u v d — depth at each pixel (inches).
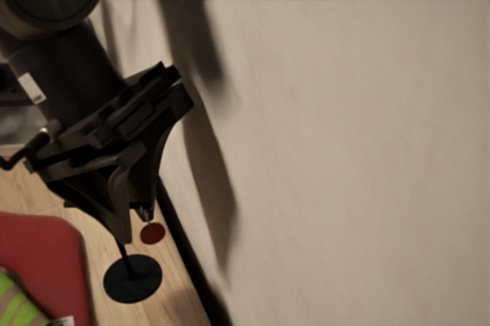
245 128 14.04
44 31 13.46
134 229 25.34
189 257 27.13
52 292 23.15
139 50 23.75
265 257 15.65
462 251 7.35
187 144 20.45
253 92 12.81
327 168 10.44
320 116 10.08
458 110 6.65
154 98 16.77
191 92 17.83
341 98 9.20
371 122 8.56
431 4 6.53
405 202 8.32
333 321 12.34
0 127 28.52
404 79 7.47
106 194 18.18
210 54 14.91
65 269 23.84
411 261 8.63
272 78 11.58
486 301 7.15
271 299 16.31
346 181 9.88
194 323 22.48
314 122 10.38
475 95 6.30
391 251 9.12
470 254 7.21
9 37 15.63
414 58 7.14
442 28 6.48
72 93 16.14
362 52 8.22
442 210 7.52
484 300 7.18
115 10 26.49
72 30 16.05
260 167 13.85
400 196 8.40
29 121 28.73
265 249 15.43
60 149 16.60
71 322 22.25
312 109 10.30
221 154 16.71
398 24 7.23
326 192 10.78
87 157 17.13
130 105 15.88
